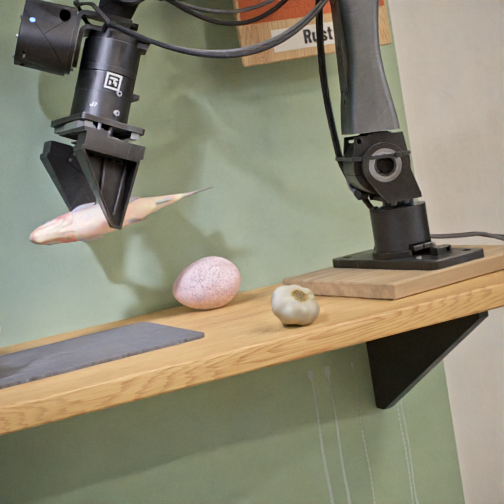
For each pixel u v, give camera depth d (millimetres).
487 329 1757
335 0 1448
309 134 1641
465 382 1746
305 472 1654
